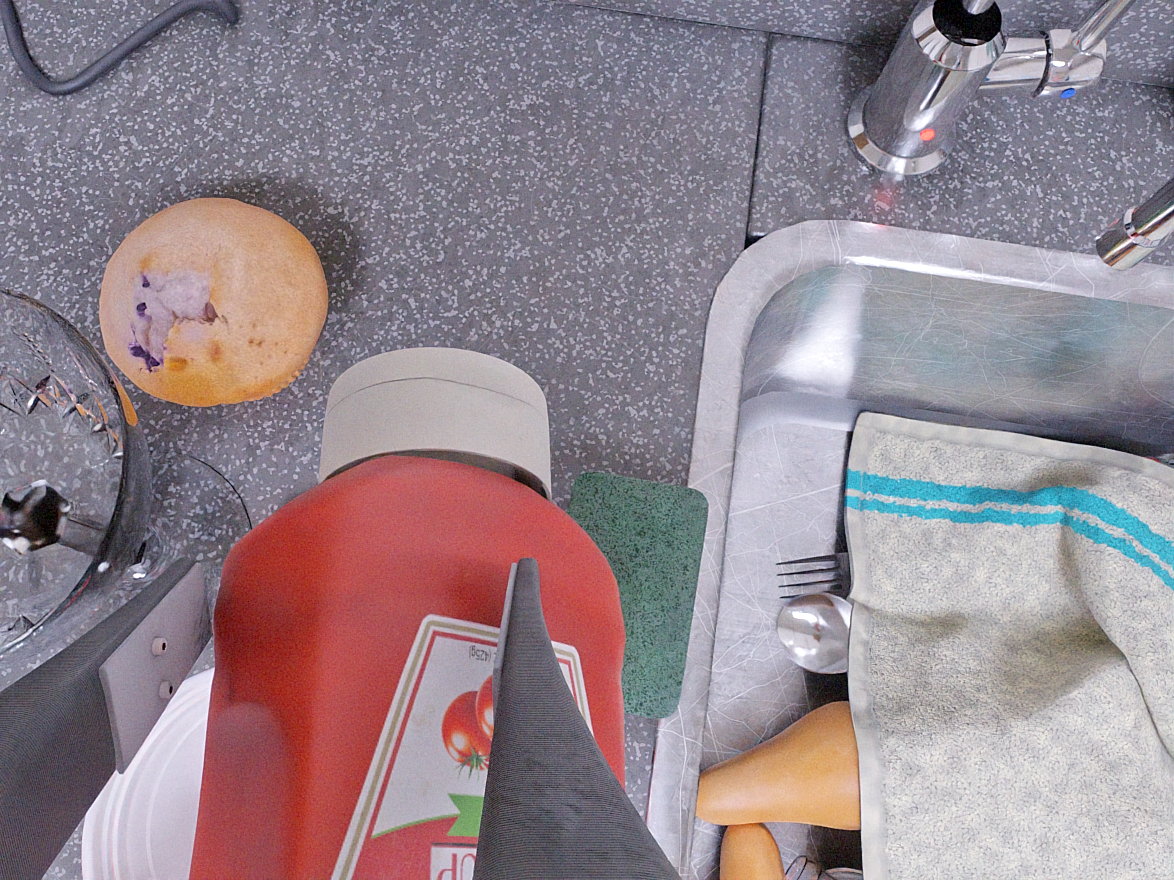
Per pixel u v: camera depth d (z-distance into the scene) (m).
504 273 0.447
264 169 0.458
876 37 0.474
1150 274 0.452
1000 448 0.611
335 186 0.457
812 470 0.622
